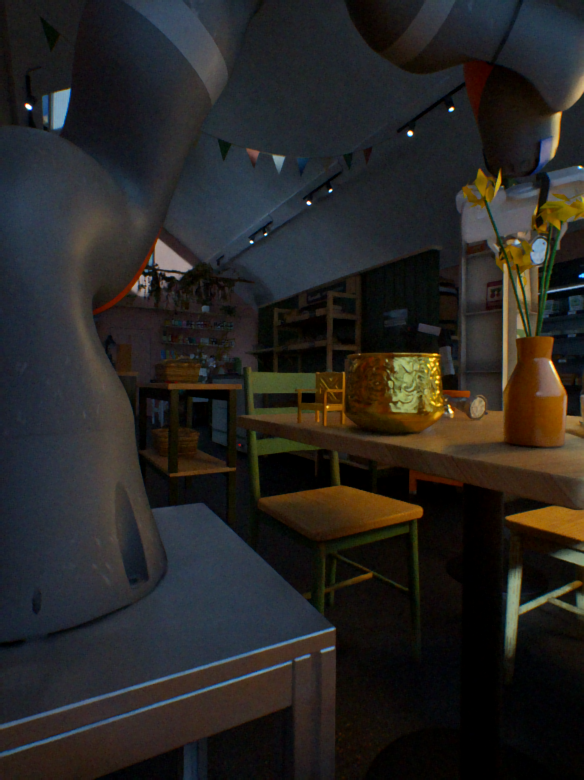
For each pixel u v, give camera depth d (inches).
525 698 44.57
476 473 16.15
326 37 178.96
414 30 20.07
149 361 405.71
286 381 60.19
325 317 162.98
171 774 35.67
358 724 41.02
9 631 13.36
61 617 14.02
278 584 17.46
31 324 14.26
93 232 15.61
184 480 142.03
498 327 69.82
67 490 15.07
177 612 15.28
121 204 17.24
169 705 12.02
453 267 246.89
